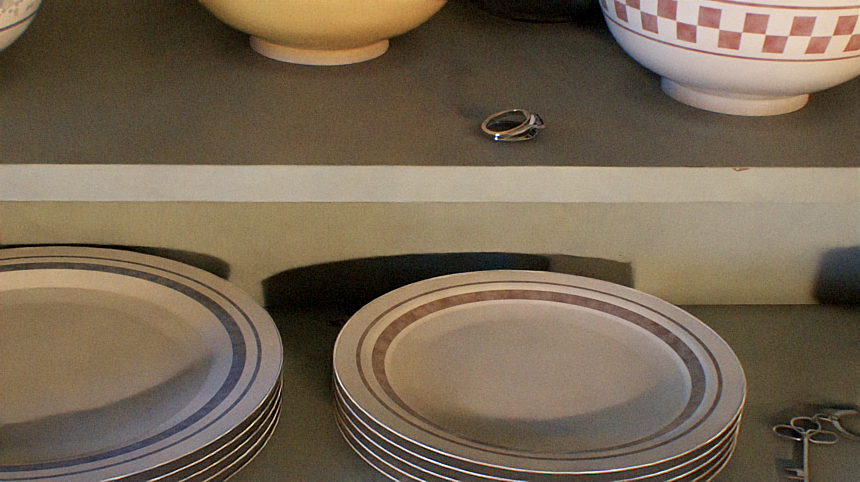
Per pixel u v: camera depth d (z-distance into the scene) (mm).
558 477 705
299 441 788
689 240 919
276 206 881
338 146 599
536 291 862
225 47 700
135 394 756
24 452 705
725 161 603
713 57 609
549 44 725
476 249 909
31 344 795
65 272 855
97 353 790
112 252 873
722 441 751
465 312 845
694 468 728
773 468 785
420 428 725
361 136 609
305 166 581
